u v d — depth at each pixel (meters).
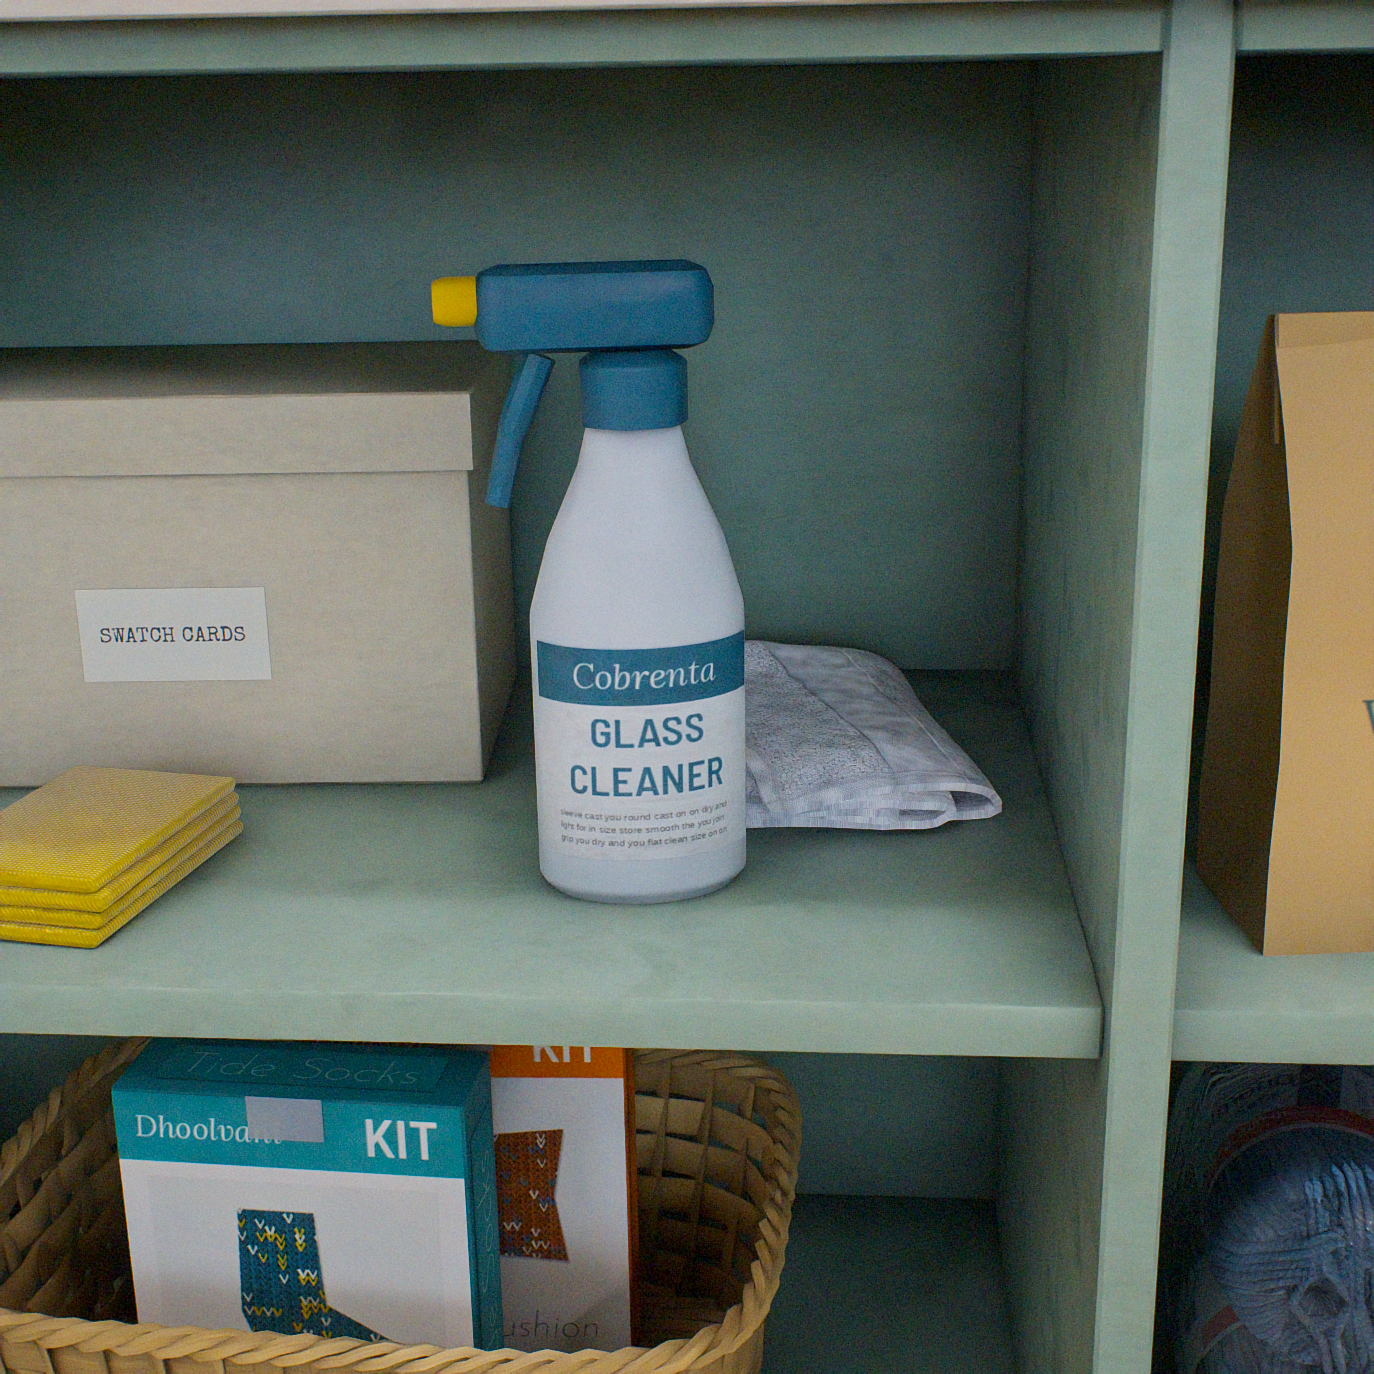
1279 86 0.849
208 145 0.894
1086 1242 0.640
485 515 0.815
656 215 0.887
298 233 0.903
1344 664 0.602
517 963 0.635
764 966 0.629
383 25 0.514
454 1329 0.769
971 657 0.937
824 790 0.727
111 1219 0.925
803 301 0.893
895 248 0.883
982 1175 1.020
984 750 0.826
